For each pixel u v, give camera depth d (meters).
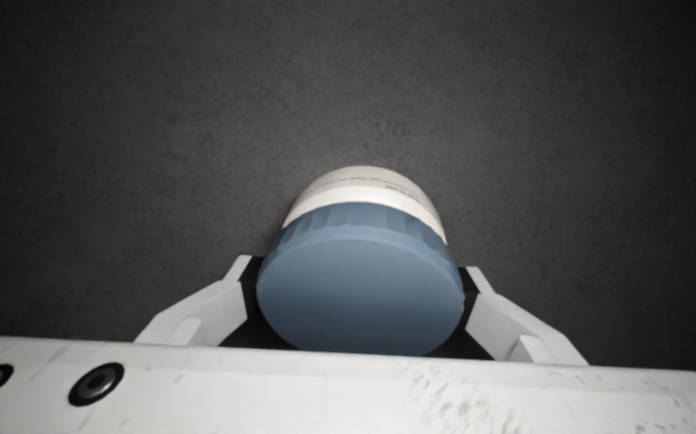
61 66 0.211
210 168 0.214
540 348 0.069
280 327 0.086
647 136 0.228
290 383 0.051
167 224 0.212
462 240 0.221
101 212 0.210
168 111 0.213
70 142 0.210
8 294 0.207
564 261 0.224
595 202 0.226
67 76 0.211
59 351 0.055
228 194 0.214
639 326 0.226
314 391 0.050
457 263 0.221
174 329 0.070
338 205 0.072
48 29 0.211
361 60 0.220
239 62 0.216
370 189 0.080
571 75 0.226
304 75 0.218
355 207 0.070
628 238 0.226
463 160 0.222
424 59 0.222
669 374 0.057
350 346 0.088
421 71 0.221
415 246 0.063
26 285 0.208
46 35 0.210
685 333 0.227
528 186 0.224
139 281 0.211
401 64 0.221
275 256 0.069
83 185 0.210
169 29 0.214
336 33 0.219
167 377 0.051
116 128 0.212
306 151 0.217
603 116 0.227
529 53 0.225
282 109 0.217
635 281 0.226
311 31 0.218
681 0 0.231
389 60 0.220
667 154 0.228
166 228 0.212
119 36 0.213
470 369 0.056
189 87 0.214
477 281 0.094
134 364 0.053
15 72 0.209
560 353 0.068
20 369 0.051
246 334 0.214
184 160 0.213
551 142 0.225
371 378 0.053
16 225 0.208
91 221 0.210
